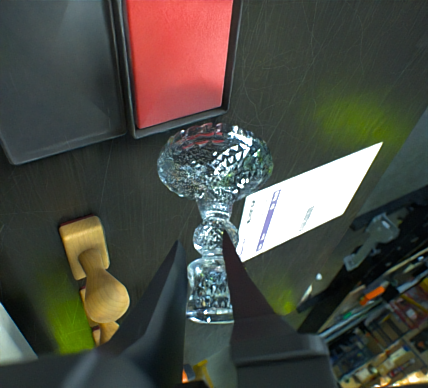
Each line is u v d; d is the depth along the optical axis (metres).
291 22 0.254
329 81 0.323
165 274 0.171
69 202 0.267
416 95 0.426
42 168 0.234
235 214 0.406
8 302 0.313
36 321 0.355
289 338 0.110
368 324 12.705
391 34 0.321
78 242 0.277
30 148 0.217
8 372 0.055
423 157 3.406
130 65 0.203
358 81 0.346
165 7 0.187
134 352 0.136
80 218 0.283
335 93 0.340
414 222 2.718
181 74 0.221
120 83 0.210
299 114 0.335
